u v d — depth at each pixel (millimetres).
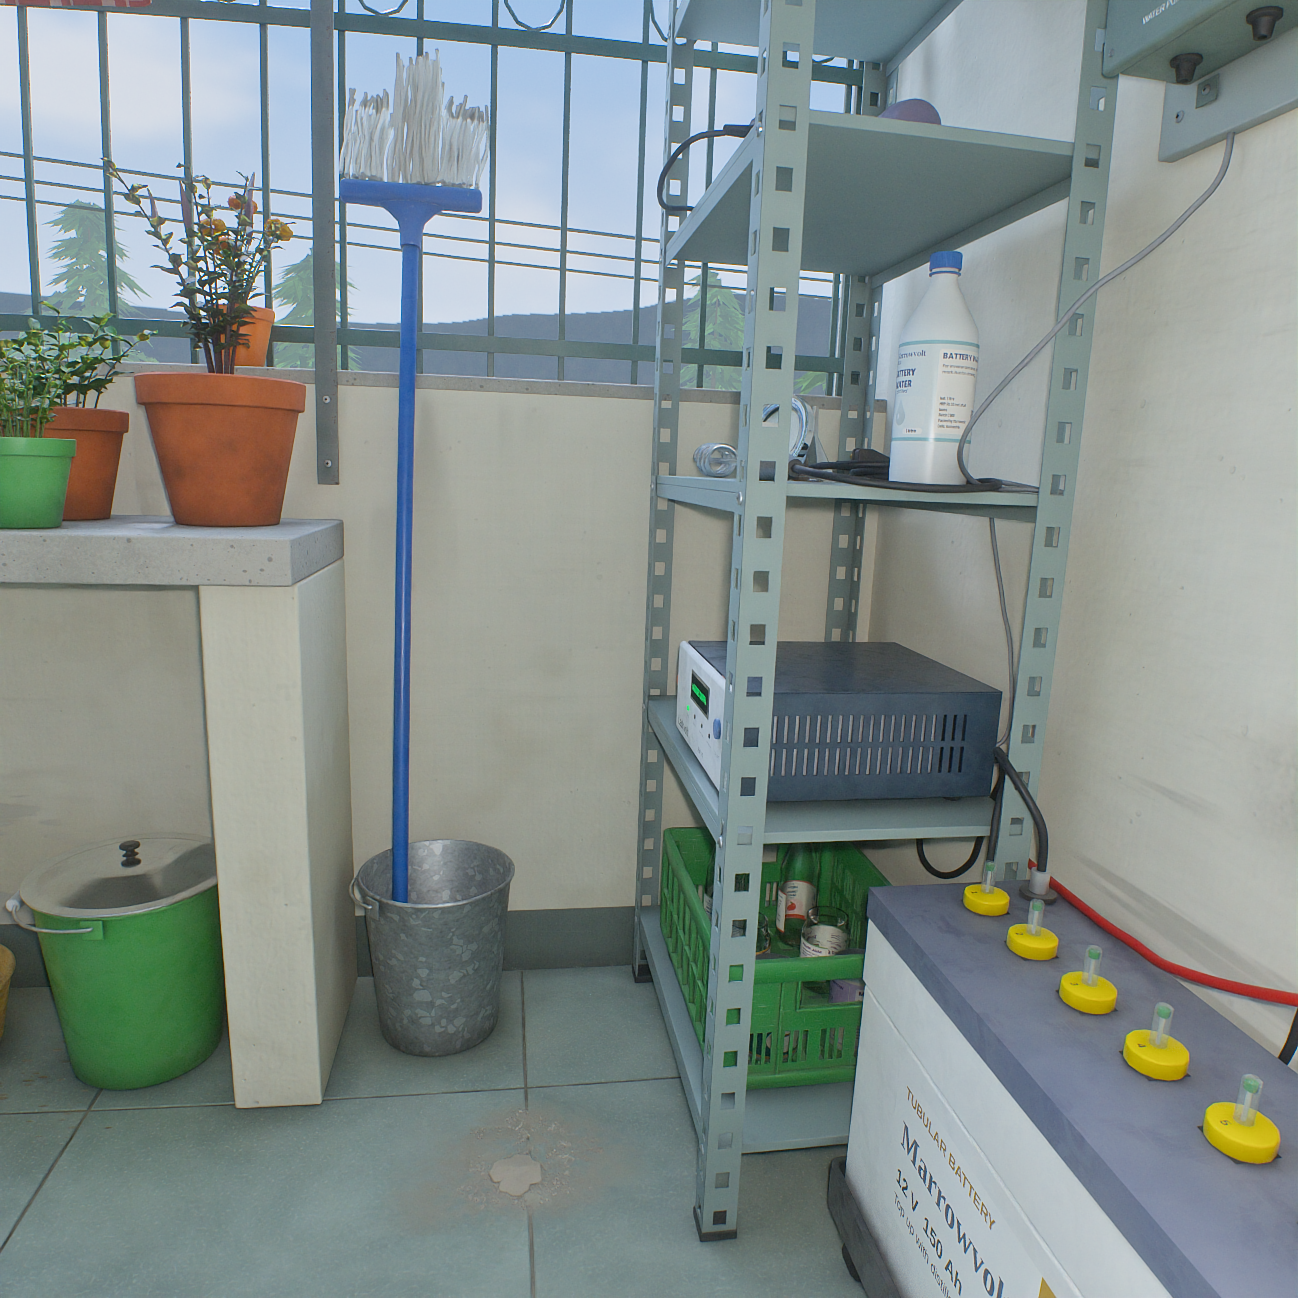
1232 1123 542
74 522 1095
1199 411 764
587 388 1335
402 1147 1093
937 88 1238
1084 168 808
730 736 868
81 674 1300
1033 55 1005
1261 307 697
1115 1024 672
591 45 1344
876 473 1053
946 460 910
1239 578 721
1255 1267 455
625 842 1488
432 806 1424
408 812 1289
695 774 1056
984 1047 671
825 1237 985
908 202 975
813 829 904
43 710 1301
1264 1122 544
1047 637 895
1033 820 934
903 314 1352
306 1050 1140
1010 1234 632
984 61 1112
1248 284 709
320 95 1196
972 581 1149
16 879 1342
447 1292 897
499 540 1359
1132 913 844
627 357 1444
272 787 1068
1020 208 951
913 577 1318
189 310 1093
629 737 1453
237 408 1055
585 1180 1052
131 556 964
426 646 1373
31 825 1330
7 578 948
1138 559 842
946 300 895
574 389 1333
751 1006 924
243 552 982
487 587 1370
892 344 1391
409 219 1266
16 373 1067
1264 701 696
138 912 1094
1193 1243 470
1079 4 919
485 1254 945
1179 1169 525
